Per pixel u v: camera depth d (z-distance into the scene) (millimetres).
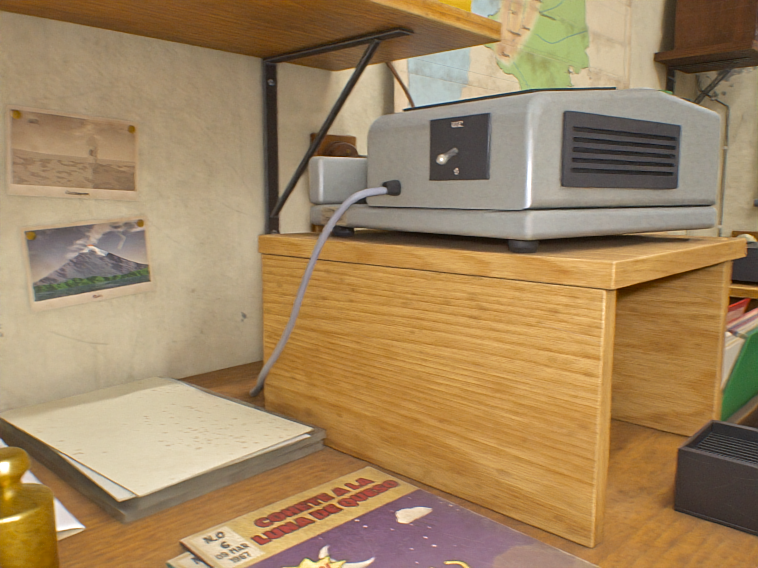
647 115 510
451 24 721
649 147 516
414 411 539
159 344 830
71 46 719
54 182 716
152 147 798
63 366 744
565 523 453
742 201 2114
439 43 806
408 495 507
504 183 450
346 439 600
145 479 501
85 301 753
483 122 458
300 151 968
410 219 531
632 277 433
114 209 771
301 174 887
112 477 504
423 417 533
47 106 706
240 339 920
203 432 600
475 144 466
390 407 557
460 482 513
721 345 619
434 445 528
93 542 449
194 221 850
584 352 431
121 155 768
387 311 549
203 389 801
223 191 878
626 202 507
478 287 483
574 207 473
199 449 560
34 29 690
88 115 736
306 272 566
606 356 427
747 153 2091
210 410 660
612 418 697
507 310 468
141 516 486
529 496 471
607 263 414
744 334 1017
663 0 1906
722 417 1114
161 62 797
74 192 732
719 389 628
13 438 639
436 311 513
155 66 792
